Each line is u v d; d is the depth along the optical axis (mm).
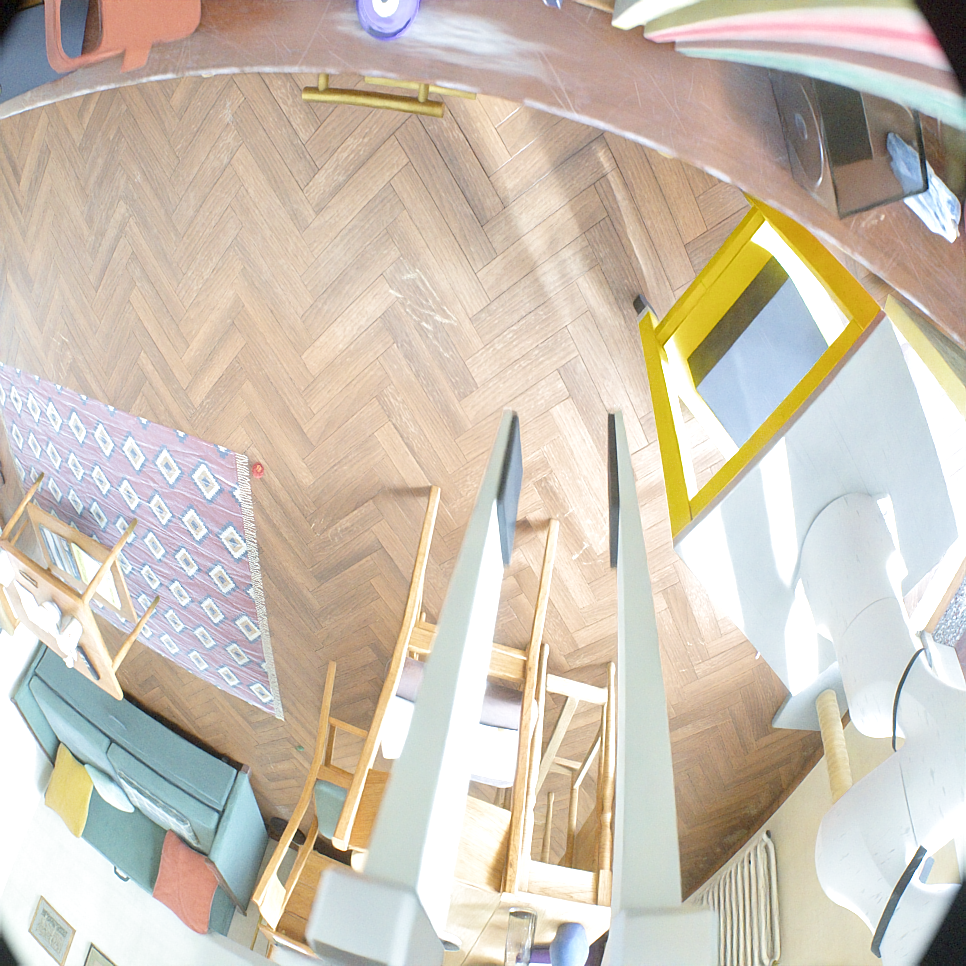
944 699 332
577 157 1072
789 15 68
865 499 556
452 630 100
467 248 1228
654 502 1453
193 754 2809
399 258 1271
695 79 273
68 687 2775
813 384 543
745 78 262
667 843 64
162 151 1207
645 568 102
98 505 2031
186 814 2571
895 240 274
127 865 2739
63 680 2791
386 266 1287
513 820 987
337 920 61
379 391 1464
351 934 60
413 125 1104
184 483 1807
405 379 1431
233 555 1930
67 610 1649
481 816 975
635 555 105
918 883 274
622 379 1304
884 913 284
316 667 2164
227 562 1961
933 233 257
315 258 1320
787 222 731
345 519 1717
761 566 652
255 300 1397
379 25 288
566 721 1788
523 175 1118
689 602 1598
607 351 1278
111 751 2622
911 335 872
